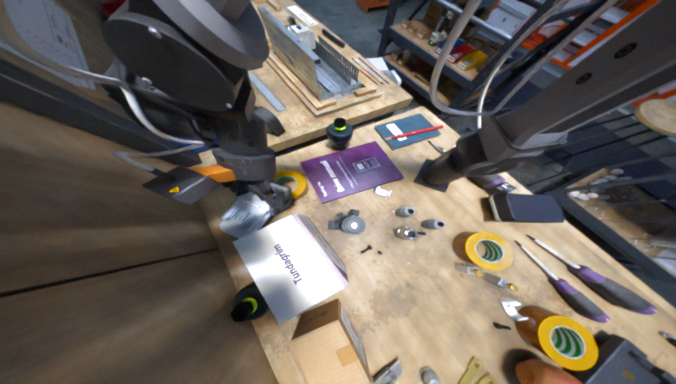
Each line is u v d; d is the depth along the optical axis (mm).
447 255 286
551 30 1801
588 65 105
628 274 276
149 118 133
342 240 295
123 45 74
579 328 224
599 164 1352
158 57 79
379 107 413
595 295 265
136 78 111
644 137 1466
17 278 112
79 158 192
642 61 85
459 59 1132
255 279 198
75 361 112
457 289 267
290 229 220
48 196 150
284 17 543
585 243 294
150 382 133
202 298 212
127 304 150
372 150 352
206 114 132
